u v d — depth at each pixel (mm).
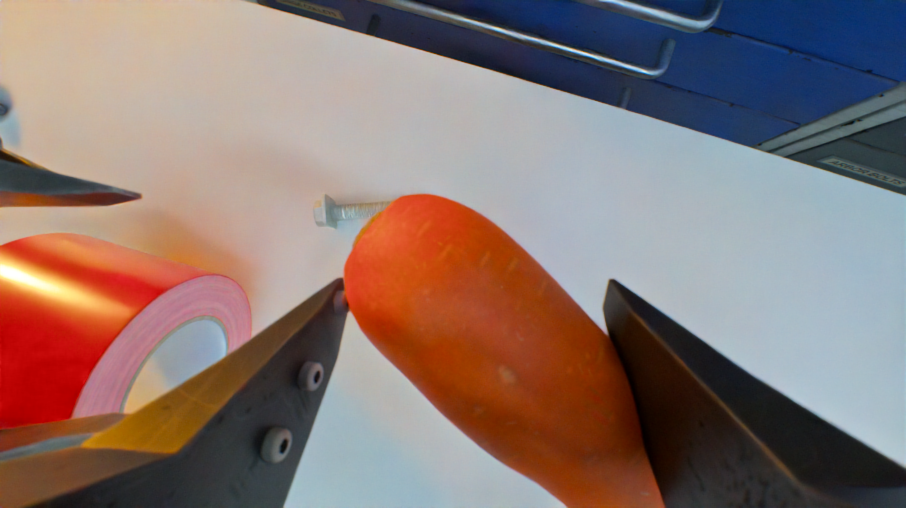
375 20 479
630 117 277
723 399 60
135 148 309
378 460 283
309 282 292
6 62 324
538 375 81
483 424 85
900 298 257
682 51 360
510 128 284
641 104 476
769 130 435
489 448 89
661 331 77
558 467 84
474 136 286
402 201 95
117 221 308
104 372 172
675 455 72
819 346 260
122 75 313
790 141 441
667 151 274
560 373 81
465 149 286
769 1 277
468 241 86
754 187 268
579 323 89
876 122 360
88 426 100
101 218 310
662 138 275
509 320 81
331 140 295
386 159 291
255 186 299
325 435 287
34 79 320
